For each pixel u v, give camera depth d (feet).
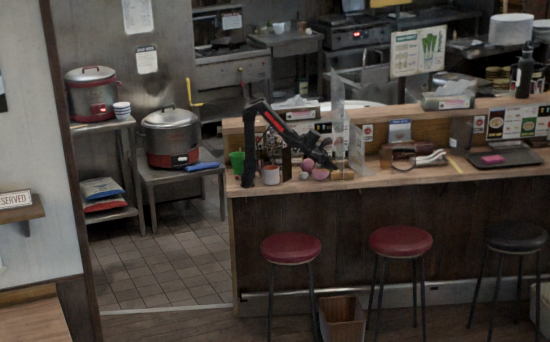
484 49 17.987
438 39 16.494
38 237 10.218
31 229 10.143
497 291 13.164
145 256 18.370
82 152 19.983
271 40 25.747
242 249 14.786
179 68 19.681
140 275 17.512
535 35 18.744
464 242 14.614
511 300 15.167
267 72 25.473
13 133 9.537
